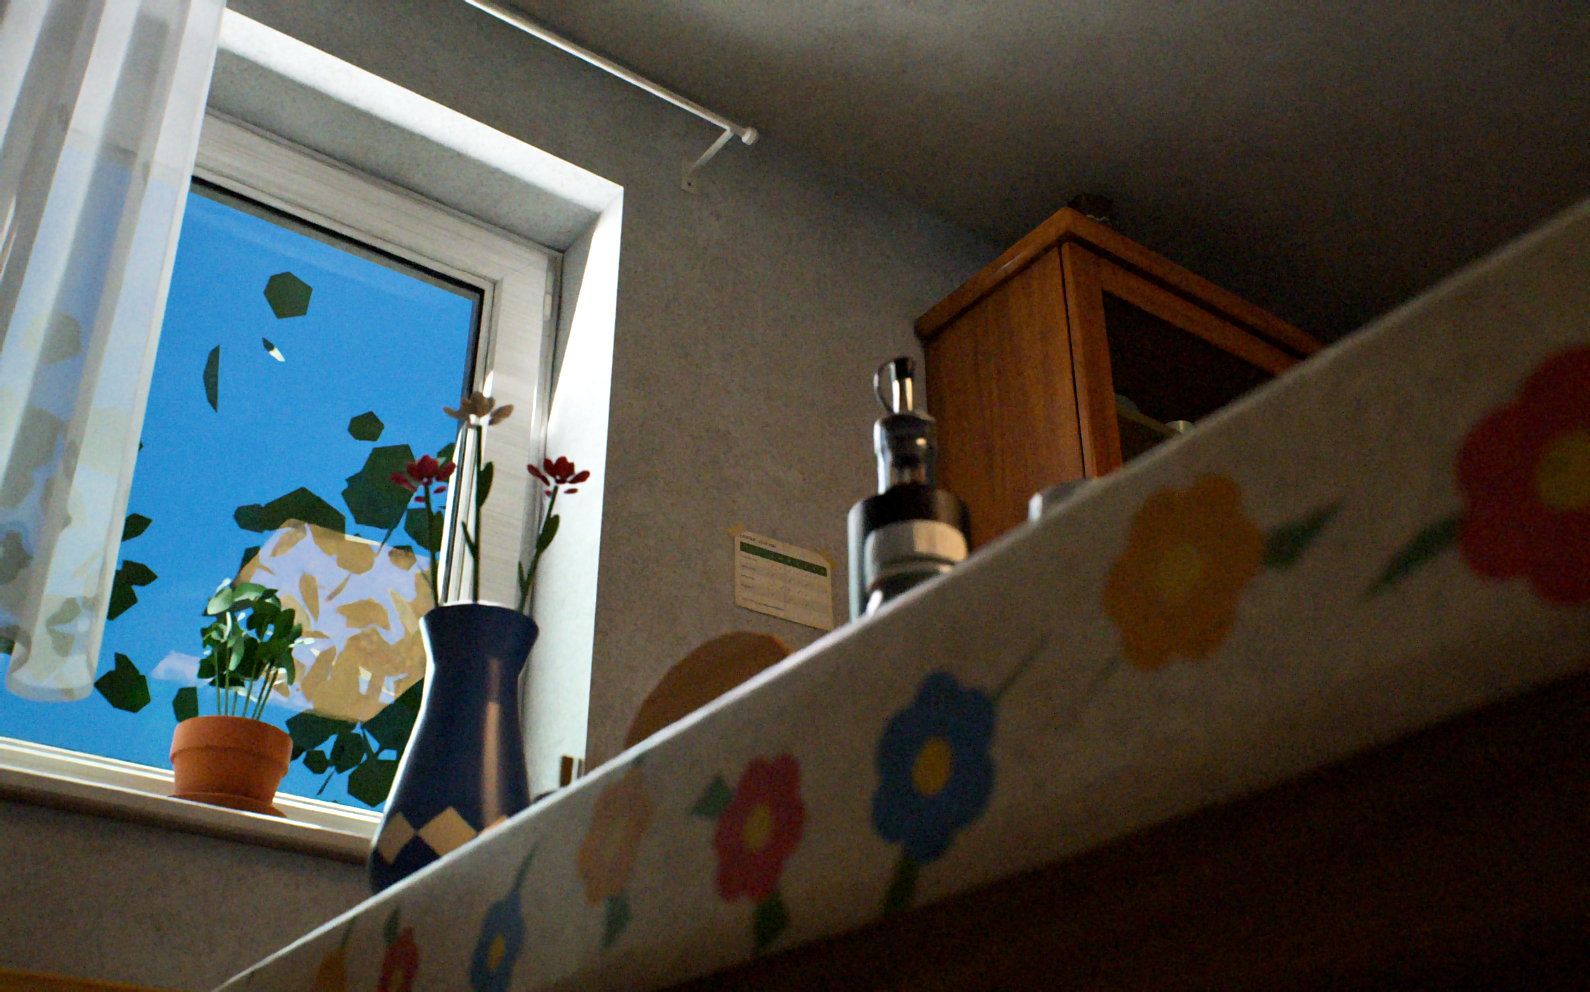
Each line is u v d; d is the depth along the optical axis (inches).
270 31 71.92
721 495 76.23
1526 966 28.45
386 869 34.03
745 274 83.74
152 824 54.28
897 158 91.60
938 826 15.87
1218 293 86.93
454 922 25.16
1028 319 82.39
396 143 78.28
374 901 28.54
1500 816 13.20
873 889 16.37
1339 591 12.52
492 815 34.51
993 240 98.01
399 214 79.26
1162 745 13.65
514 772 35.74
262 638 60.92
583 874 21.78
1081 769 14.43
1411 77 85.67
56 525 50.71
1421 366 12.58
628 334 76.98
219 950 54.02
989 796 15.37
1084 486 21.79
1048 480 77.21
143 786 60.54
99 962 51.67
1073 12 81.84
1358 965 14.50
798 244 87.30
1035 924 17.39
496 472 76.26
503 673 37.03
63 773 59.04
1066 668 15.02
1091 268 81.77
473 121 76.89
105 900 52.55
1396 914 13.74
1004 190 93.95
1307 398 13.51
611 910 20.69
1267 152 90.91
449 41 78.01
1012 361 82.50
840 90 86.87
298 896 56.35
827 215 89.85
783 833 18.03
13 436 54.19
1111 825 13.89
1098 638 14.77
